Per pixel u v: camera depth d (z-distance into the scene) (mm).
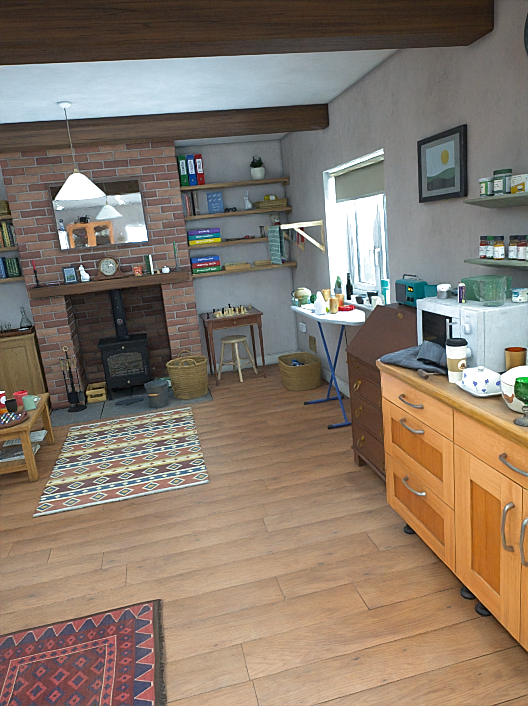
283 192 5780
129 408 5087
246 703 1772
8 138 3751
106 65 2759
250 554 2586
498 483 1691
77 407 5213
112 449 4092
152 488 3373
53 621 2265
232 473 3477
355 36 2142
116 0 1917
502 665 1812
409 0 2145
